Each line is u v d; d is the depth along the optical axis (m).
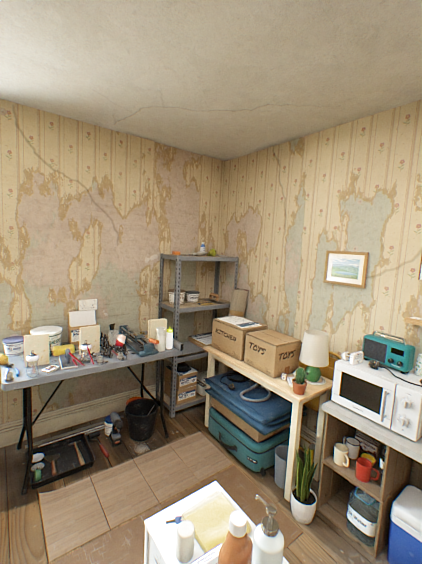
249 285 2.891
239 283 3.010
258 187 2.763
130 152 2.539
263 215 2.719
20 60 1.534
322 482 1.811
